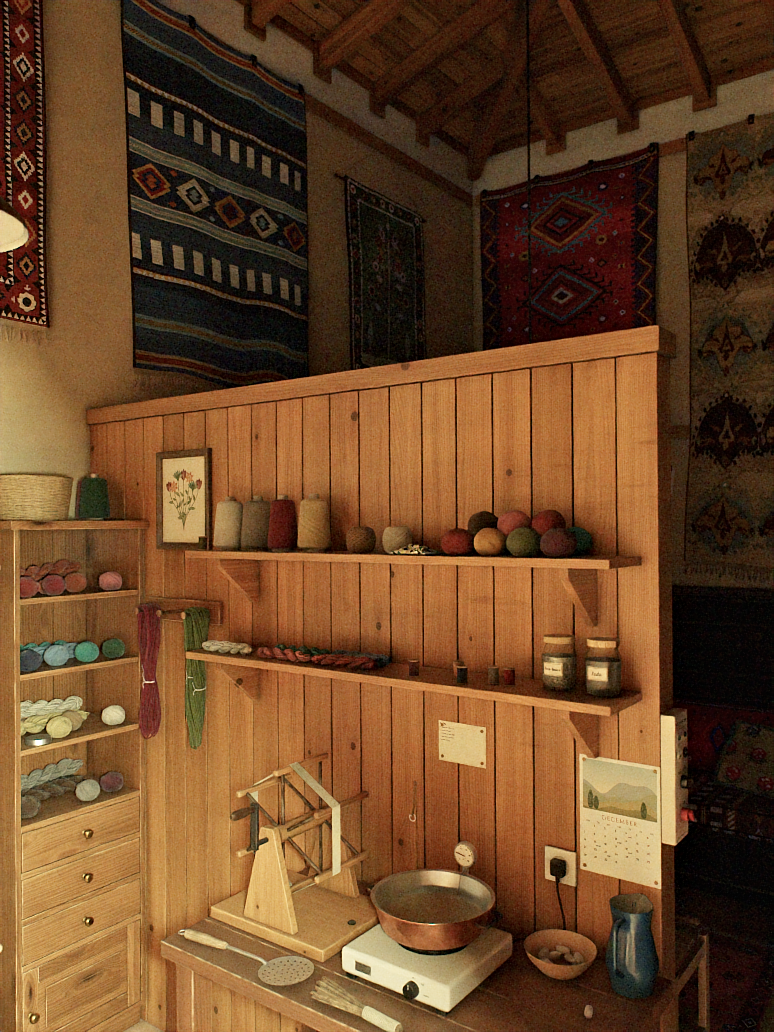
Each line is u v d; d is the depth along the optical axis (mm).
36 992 2711
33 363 3096
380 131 4854
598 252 5102
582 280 5173
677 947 2184
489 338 5574
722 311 4655
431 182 5273
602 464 2023
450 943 1869
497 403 2195
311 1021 1813
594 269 5122
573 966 1876
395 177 4971
